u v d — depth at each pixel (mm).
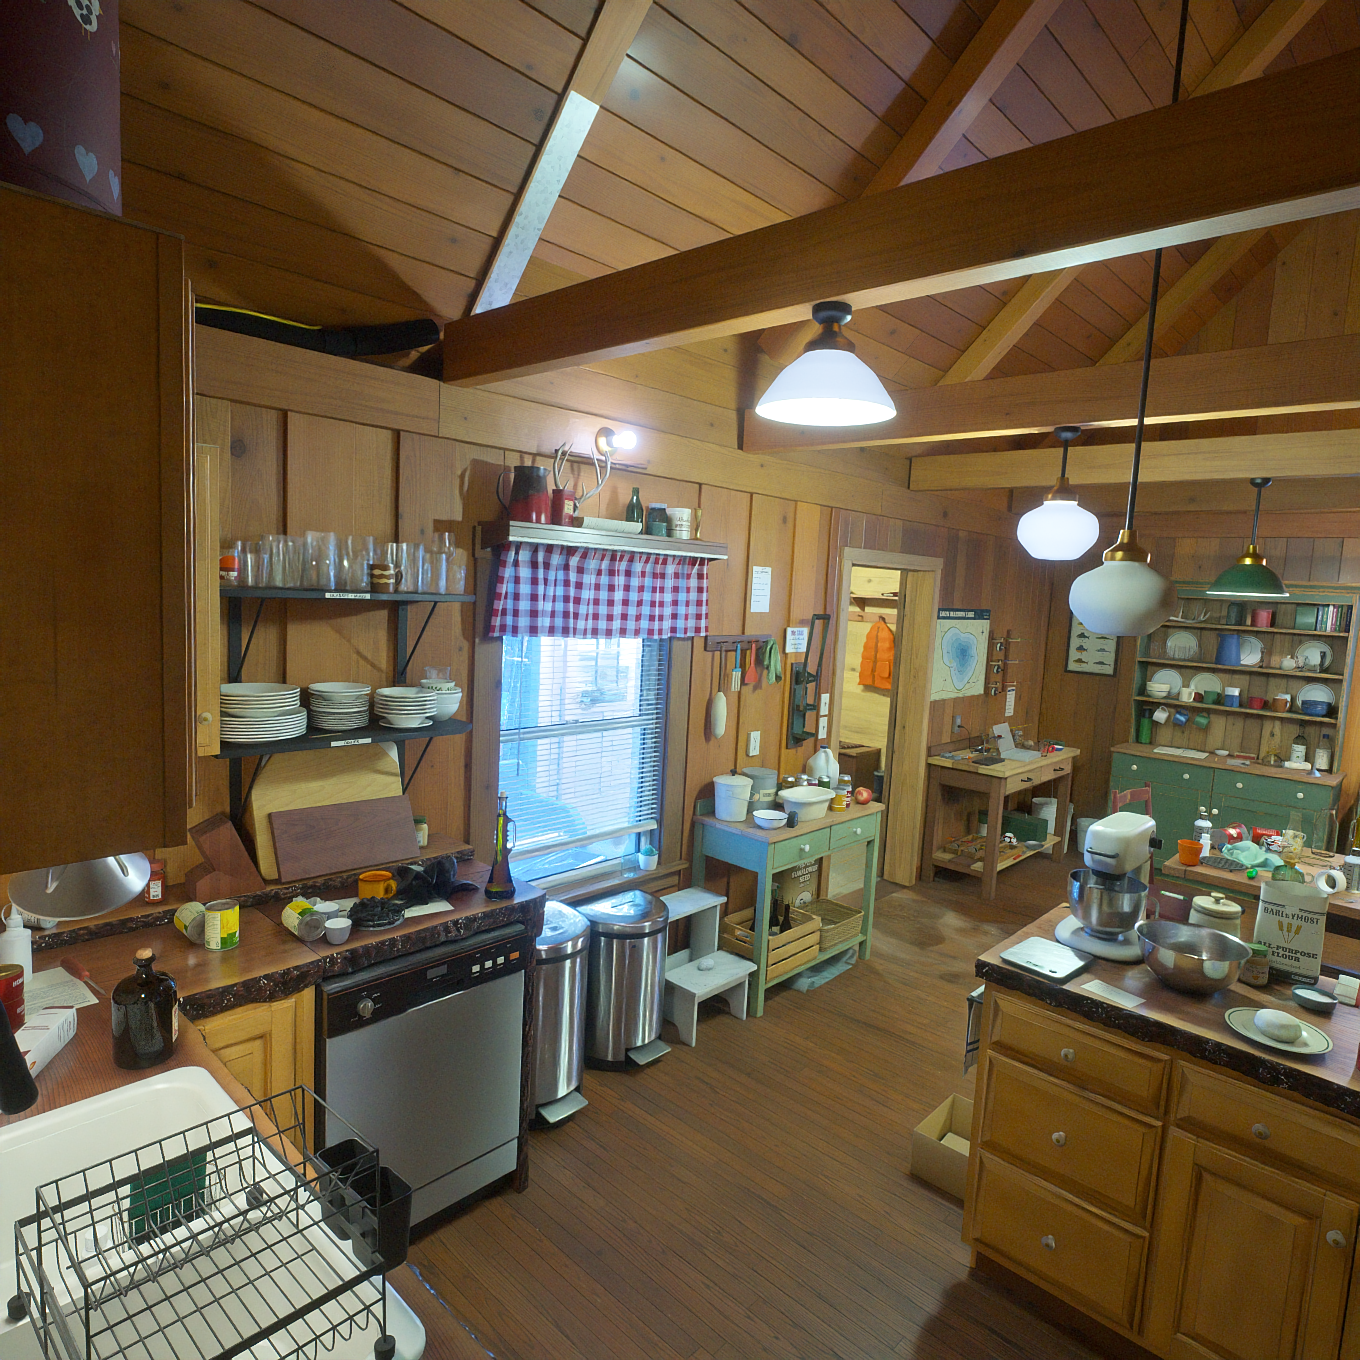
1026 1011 2238
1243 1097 1912
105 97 767
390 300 2694
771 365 4079
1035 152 1517
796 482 4271
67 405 693
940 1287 2388
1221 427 6087
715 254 2020
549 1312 2241
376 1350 1026
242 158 2202
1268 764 5825
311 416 2565
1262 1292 1901
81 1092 1539
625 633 3499
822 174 3402
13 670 687
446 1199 2444
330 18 2078
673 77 2793
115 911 2225
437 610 2941
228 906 2146
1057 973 2213
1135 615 2255
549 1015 2938
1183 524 6252
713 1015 3828
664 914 3403
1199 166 1349
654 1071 3366
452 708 2833
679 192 3147
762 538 4174
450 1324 1105
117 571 731
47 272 674
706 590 3787
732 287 1990
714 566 3944
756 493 4074
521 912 2547
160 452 743
